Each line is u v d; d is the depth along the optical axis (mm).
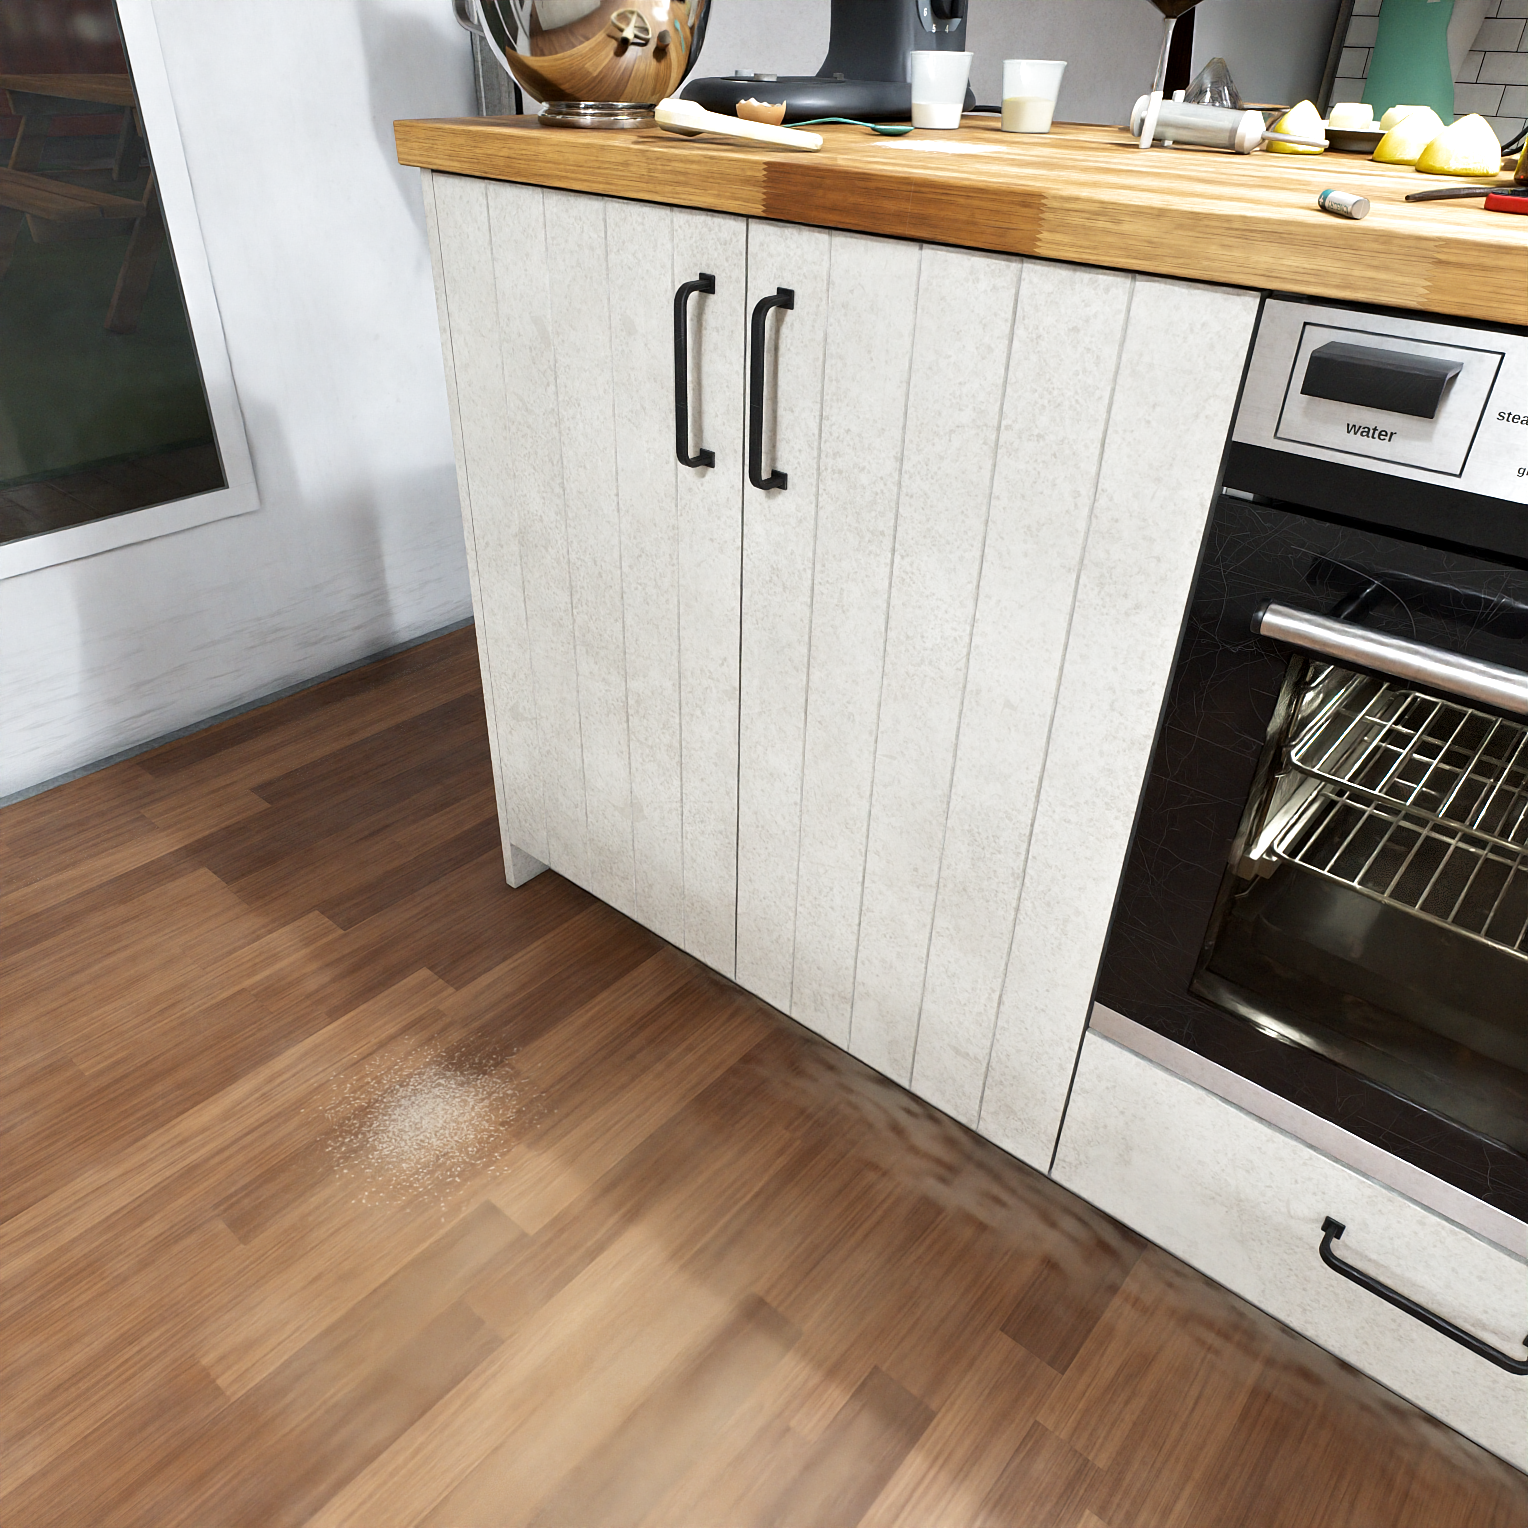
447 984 1421
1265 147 1050
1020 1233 1145
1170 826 860
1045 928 981
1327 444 684
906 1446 970
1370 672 721
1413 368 611
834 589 982
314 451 1906
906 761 1008
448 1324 1051
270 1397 992
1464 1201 826
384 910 1535
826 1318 1064
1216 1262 1007
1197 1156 973
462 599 2260
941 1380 1018
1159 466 756
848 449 914
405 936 1493
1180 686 809
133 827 1678
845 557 960
